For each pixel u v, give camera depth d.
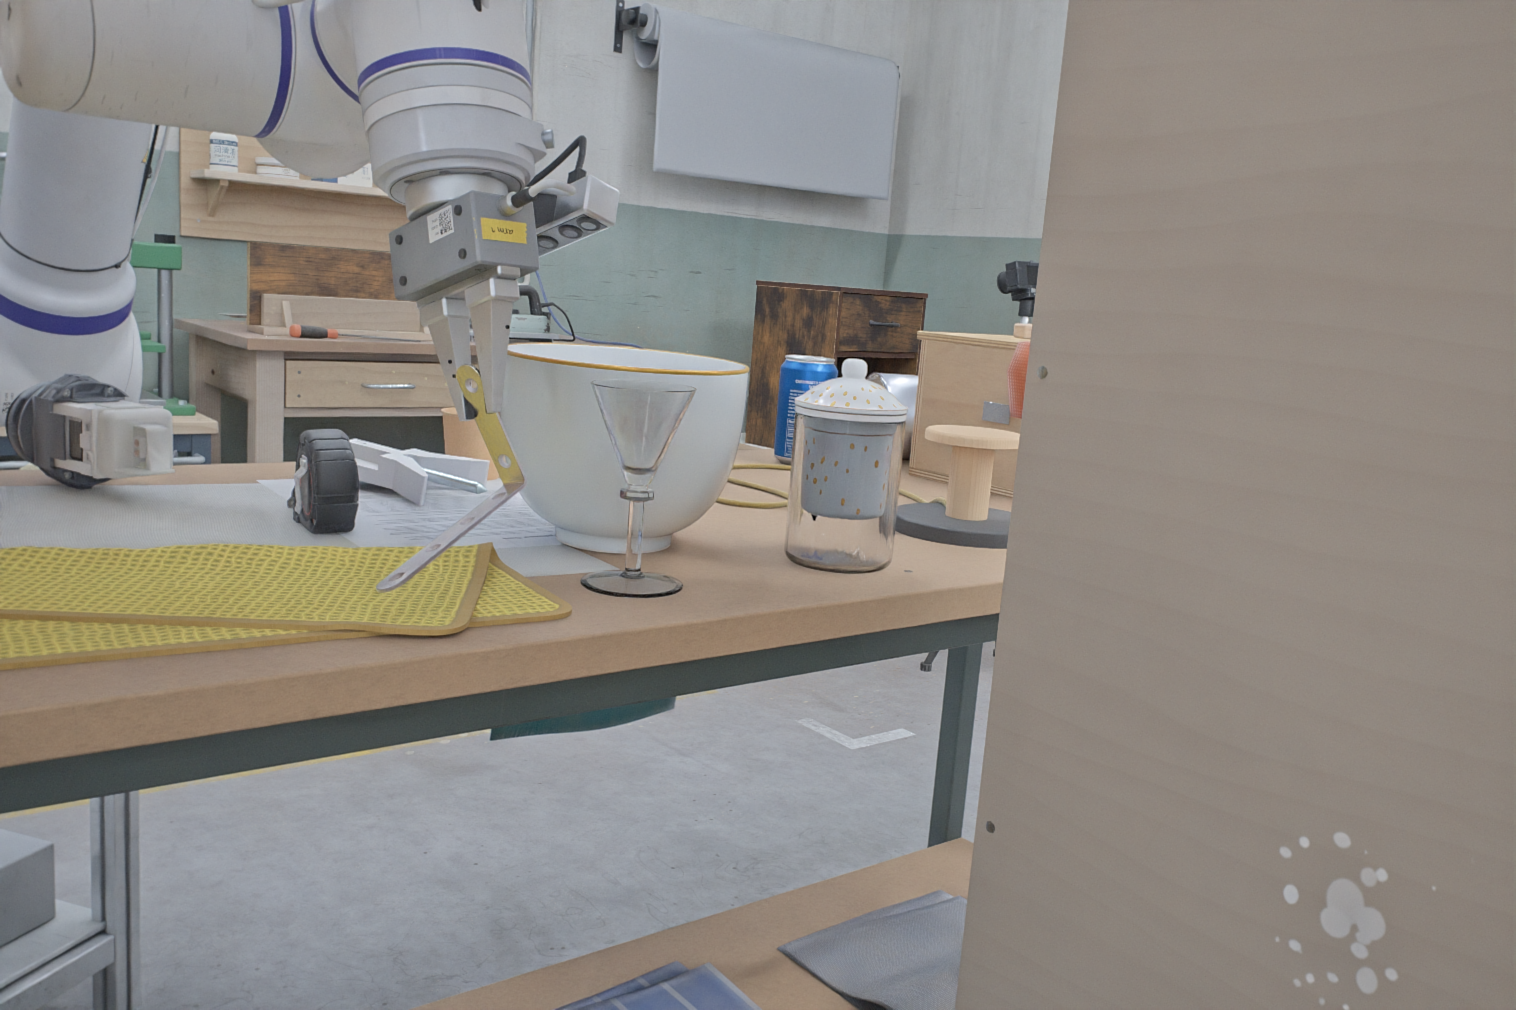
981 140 4.165
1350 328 0.616
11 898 1.504
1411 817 0.604
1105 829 0.744
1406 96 0.590
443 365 0.750
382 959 1.810
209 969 1.752
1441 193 0.580
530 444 0.862
